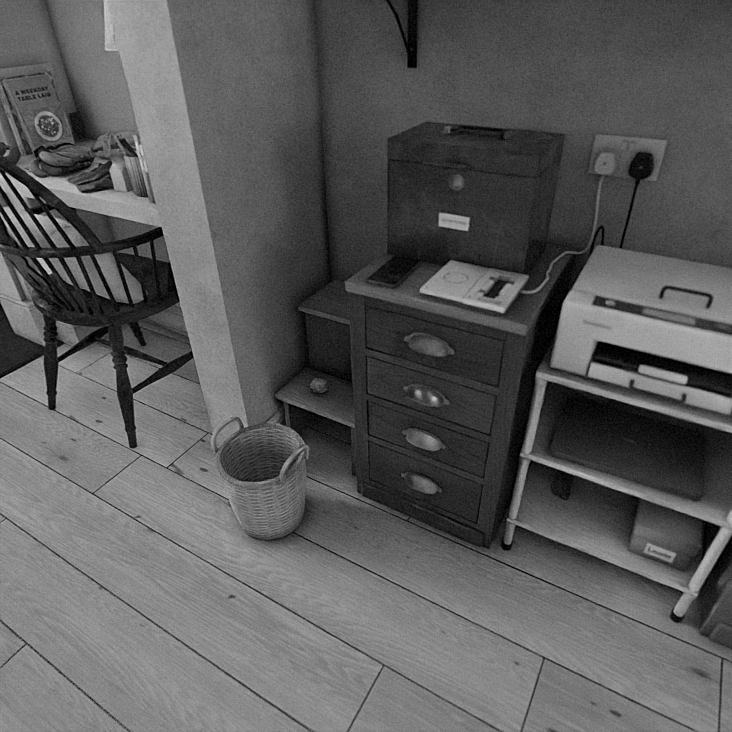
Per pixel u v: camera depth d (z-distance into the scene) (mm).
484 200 1098
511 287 1084
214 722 1081
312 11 1338
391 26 1268
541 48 1134
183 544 1445
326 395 1601
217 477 1647
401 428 1345
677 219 1167
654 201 1173
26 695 1128
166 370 1806
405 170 1154
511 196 1065
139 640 1226
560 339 1037
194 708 1104
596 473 1150
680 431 1219
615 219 1233
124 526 1498
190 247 1311
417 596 1304
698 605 1261
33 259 1448
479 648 1195
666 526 1185
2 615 1281
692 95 1042
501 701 1102
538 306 1062
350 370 1635
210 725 1076
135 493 1599
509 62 1179
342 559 1396
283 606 1292
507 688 1123
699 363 923
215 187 1222
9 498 1591
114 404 1957
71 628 1252
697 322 919
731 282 1043
